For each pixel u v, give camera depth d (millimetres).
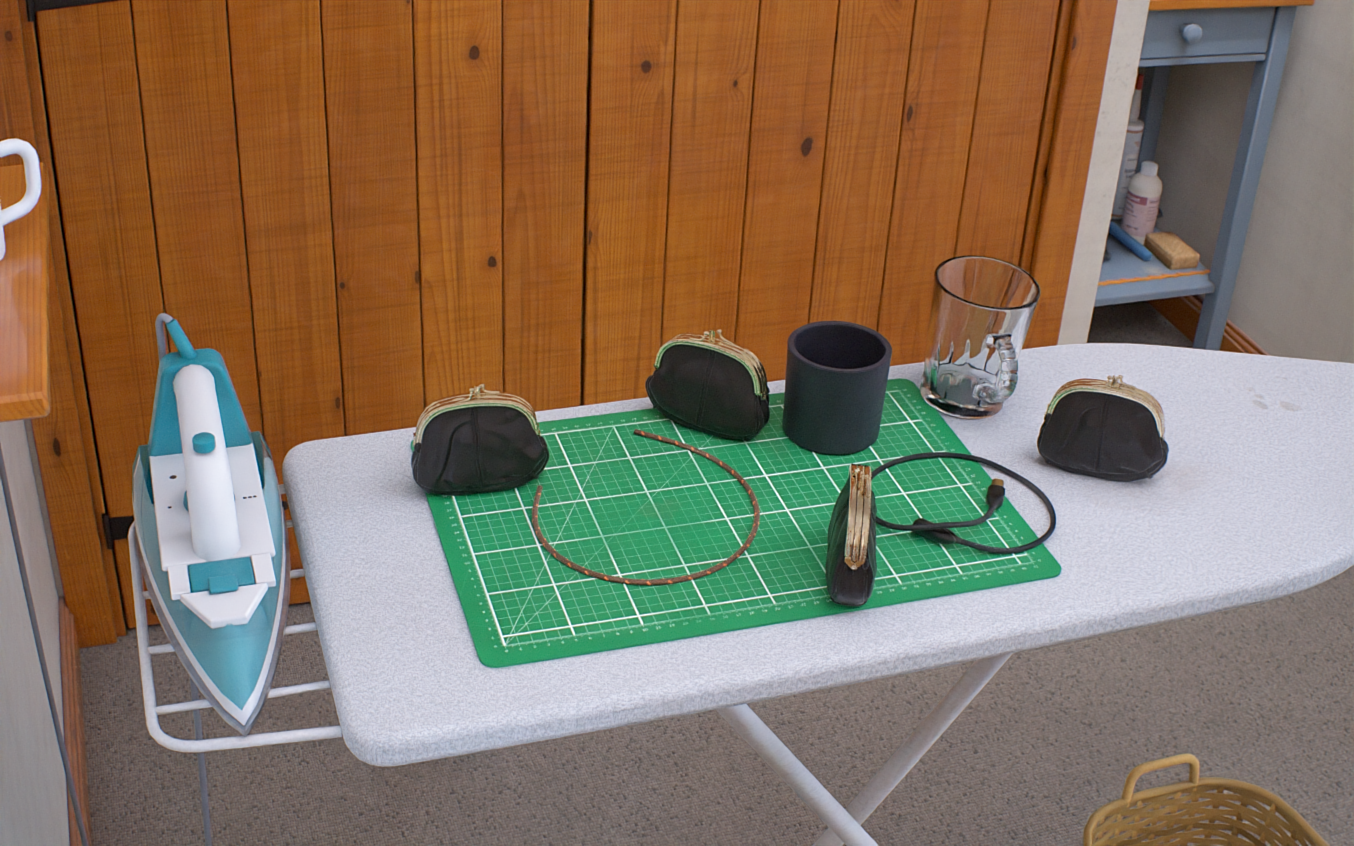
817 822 2259
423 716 1124
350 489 1343
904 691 2494
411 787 2281
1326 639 2631
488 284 2393
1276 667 2568
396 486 1349
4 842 1447
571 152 2323
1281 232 3138
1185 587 1280
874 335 1418
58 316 2195
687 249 2463
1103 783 2341
